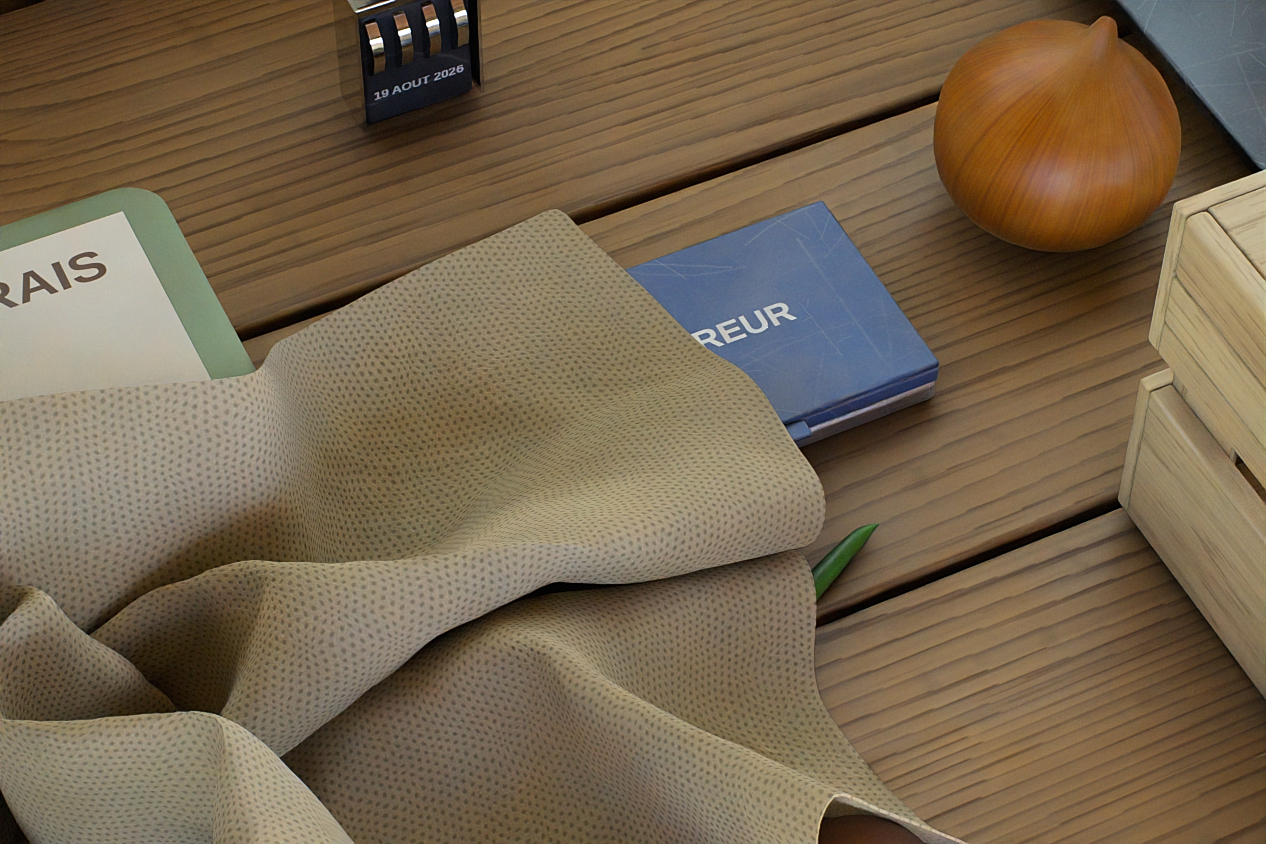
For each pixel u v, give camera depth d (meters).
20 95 0.988
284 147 0.973
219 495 0.812
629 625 0.814
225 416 0.808
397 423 0.885
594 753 0.775
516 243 0.919
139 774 0.741
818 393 0.888
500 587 0.792
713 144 0.975
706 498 0.826
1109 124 0.904
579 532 0.803
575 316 0.902
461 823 0.797
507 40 1.004
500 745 0.795
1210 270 0.785
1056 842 0.815
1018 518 0.882
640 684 0.811
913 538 0.878
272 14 1.011
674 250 0.946
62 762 0.740
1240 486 0.818
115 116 0.982
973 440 0.900
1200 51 0.974
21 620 0.769
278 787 0.724
